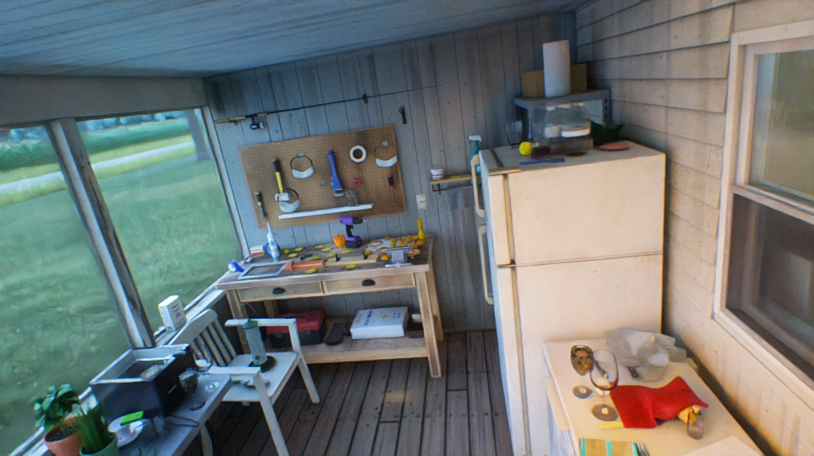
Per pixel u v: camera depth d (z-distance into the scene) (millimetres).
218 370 2351
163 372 1893
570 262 1776
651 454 1229
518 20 2764
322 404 2933
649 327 1821
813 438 1087
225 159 3300
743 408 1371
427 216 3245
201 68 2620
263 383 2347
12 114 1784
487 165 1912
